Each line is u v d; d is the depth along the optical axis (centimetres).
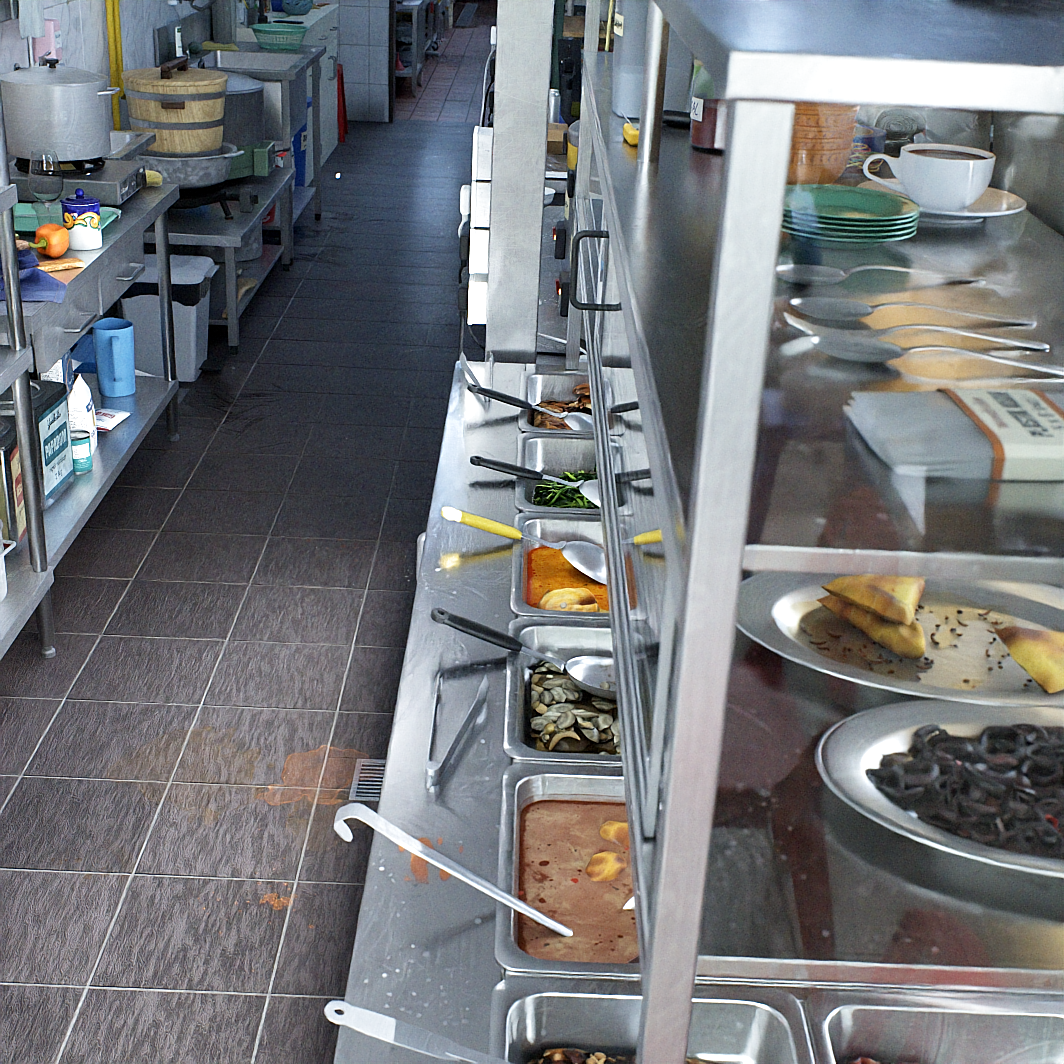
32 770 303.2
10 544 345.4
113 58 562.3
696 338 105.1
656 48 161.2
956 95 61.9
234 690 335.3
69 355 429.3
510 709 169.2
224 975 250.9
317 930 262.4
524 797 157.1
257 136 608.4
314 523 420.0
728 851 93.0
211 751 312.5
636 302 113.2
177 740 315.7
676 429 88.0
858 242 129.3
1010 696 108.6
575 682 179.8
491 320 286.8
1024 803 94.9
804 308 109.9
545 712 178.0
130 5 596.2
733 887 89.8
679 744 75.3
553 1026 128.3
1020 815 94.5
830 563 73.8
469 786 155.4
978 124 172.0
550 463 250.7
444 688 173.4
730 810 97.1
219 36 748.4
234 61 696.2
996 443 82.8
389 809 151.0
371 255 700.1
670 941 80.4
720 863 91.9
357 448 474.1
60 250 359.2
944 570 73.9
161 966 252.2
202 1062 232.8
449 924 135.2
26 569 336.7
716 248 66.8
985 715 106.5
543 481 248.4
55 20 479.1
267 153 610.0
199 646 353.0
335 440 479.7
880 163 166.3
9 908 264.1
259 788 301.0
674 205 145.8
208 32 740.5
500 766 159.1
